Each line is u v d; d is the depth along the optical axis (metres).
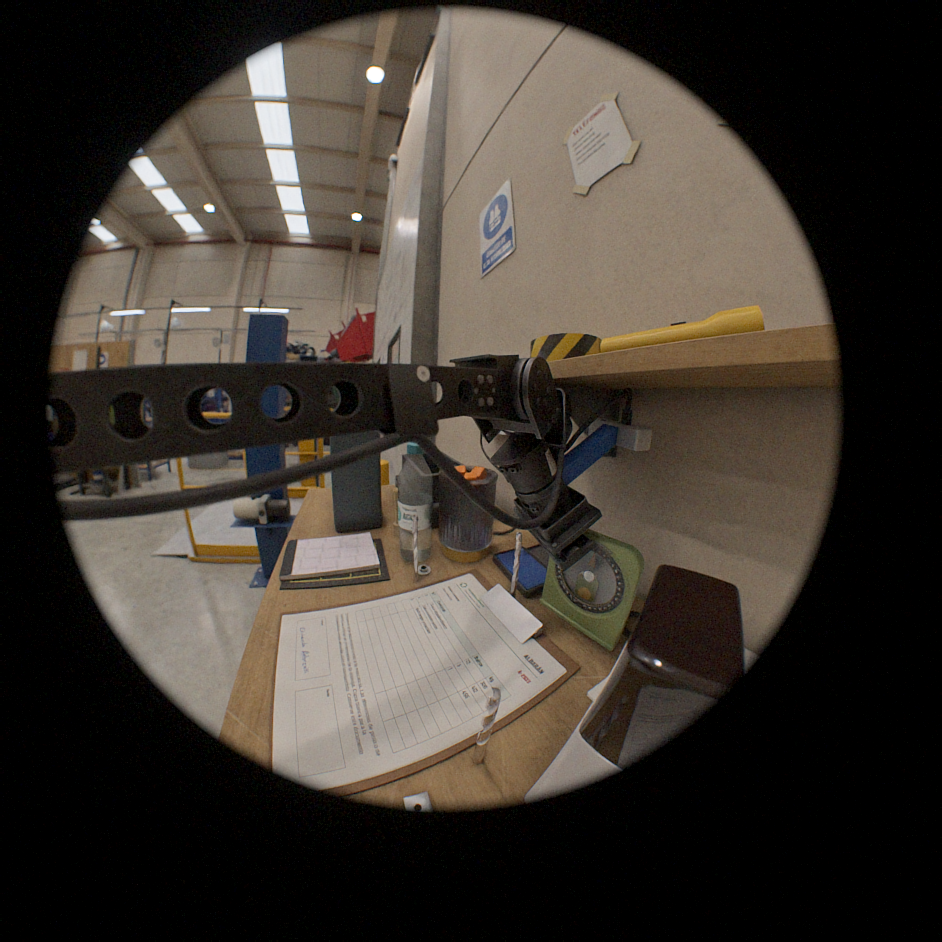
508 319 0.666
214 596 0.957
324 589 0.304
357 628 0.239
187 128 2.956
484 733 0.094
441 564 0.396
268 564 1.243
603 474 0.385
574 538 0.216
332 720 0.122
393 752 0.102
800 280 0.109
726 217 0.169
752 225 0.142
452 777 0.085
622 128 0.257
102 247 5.522
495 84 0.606
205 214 6.970
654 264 0.282
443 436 1.146
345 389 0.130
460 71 0.936
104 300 6.109
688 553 0.230
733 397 0.199
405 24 2.134
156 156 3.375
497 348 0.723
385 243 4.119
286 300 10.338
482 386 0.169
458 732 0.123
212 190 5.247
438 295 1.229
